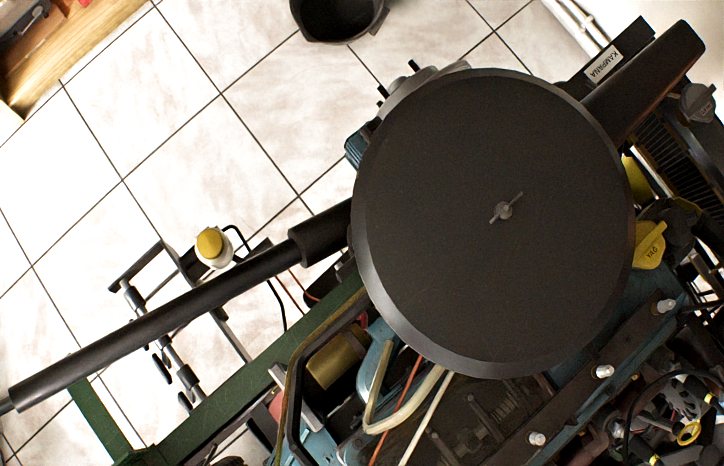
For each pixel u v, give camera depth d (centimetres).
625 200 66.8
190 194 222.1
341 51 230.1
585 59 230.0
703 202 103.0
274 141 224.9
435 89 68.6
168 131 225.6
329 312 120.8
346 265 123.1
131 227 220.3
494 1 233.4
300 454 90.0
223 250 122.4
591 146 67.5
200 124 225.9
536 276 65.3
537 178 66.8
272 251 120.3
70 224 220.5
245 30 231.5
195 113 226.6
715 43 169.1
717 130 88.2
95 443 208.7
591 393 78.5
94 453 208.1
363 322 104.3
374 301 66.3
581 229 66.0
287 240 121.8
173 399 211.3
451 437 84.8
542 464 84.5
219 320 125.6
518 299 64.9
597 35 212.3
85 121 226.6
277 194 222.0
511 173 66.9
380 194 66.7
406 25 231.7
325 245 121.8
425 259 65.6
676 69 73.8
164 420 210.2
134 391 211.6
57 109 227.3
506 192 66.6
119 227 220.3
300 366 96.4
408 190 66.7
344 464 85.2
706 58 176.6
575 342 64.9
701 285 217.0
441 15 232.4
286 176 223.0
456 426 85.1
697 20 170.0
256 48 230.4
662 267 82.1
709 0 160.4
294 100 227.2
